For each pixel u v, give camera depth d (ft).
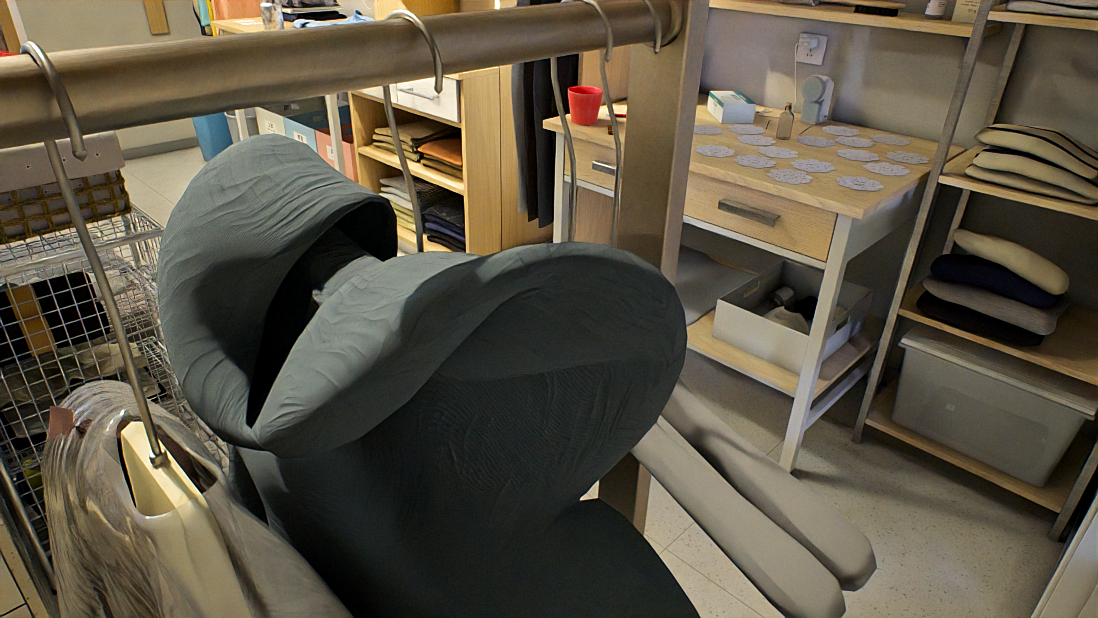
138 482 0.988
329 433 0.966
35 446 5.007
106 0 12.952
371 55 0.884
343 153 10.606
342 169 10.689
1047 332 5.455
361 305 0.983
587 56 7.496
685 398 1.465
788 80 7.481
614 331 0.943
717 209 6.077
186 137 14.790
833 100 7.216
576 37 1.129
